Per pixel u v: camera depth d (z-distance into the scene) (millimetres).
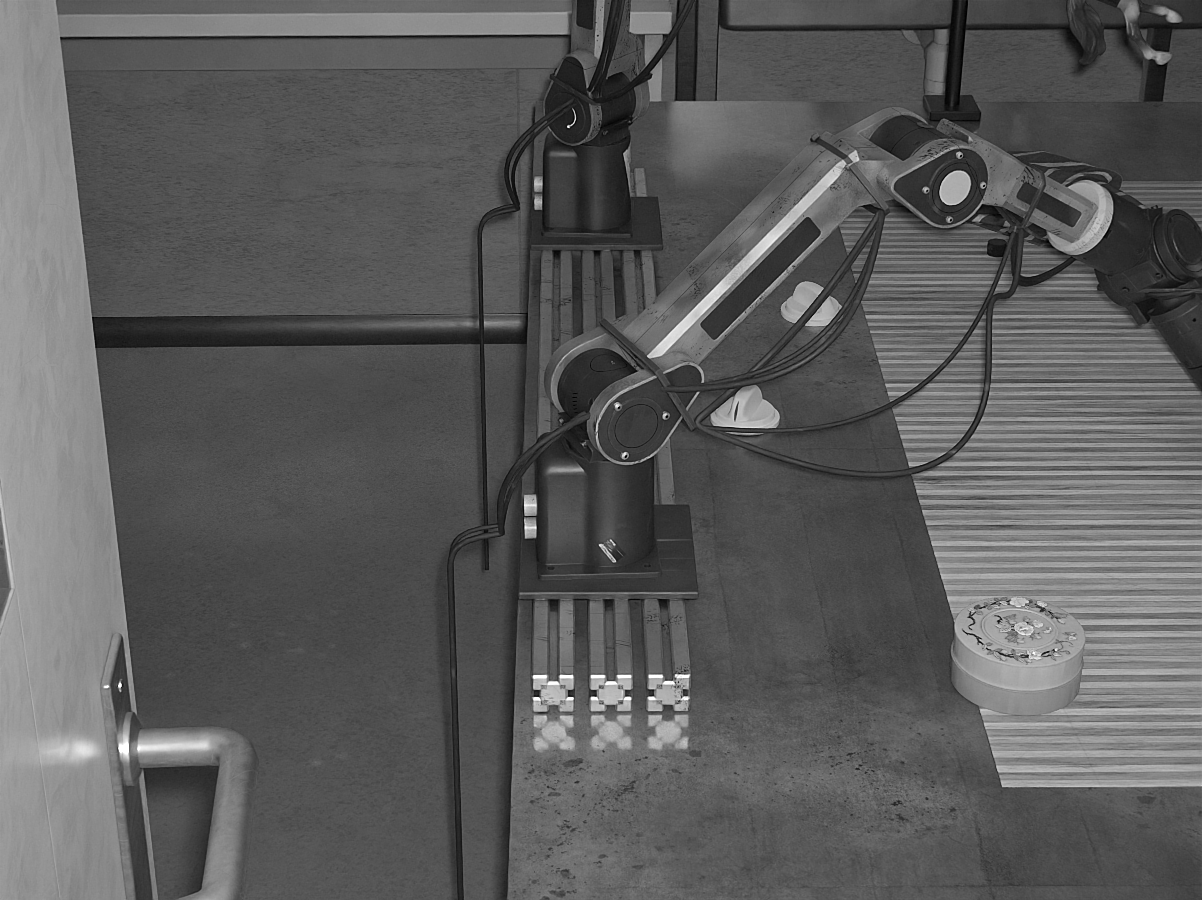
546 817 1397
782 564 1674
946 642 1579
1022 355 2000
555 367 1575
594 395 1530
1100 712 1501
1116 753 1459
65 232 911
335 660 2905
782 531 1718
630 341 1560
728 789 1424
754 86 3611
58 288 892
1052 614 1532
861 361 1990
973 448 1840
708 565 1672
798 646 1573
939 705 1509
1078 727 1485
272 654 2917
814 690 1524
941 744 1469
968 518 1736
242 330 3778
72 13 2758
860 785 1428
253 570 3106
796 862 1358
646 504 1585
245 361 3706
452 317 3788
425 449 3431
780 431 1561
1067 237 1659
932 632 1591
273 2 2804
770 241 1537
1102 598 1631
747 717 1495
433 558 3138
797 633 1588
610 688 1489
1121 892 1335
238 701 2820
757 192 2358
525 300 3779
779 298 2112
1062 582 1651
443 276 3752
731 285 1537
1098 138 2513
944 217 1567
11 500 788
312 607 3021
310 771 2689
